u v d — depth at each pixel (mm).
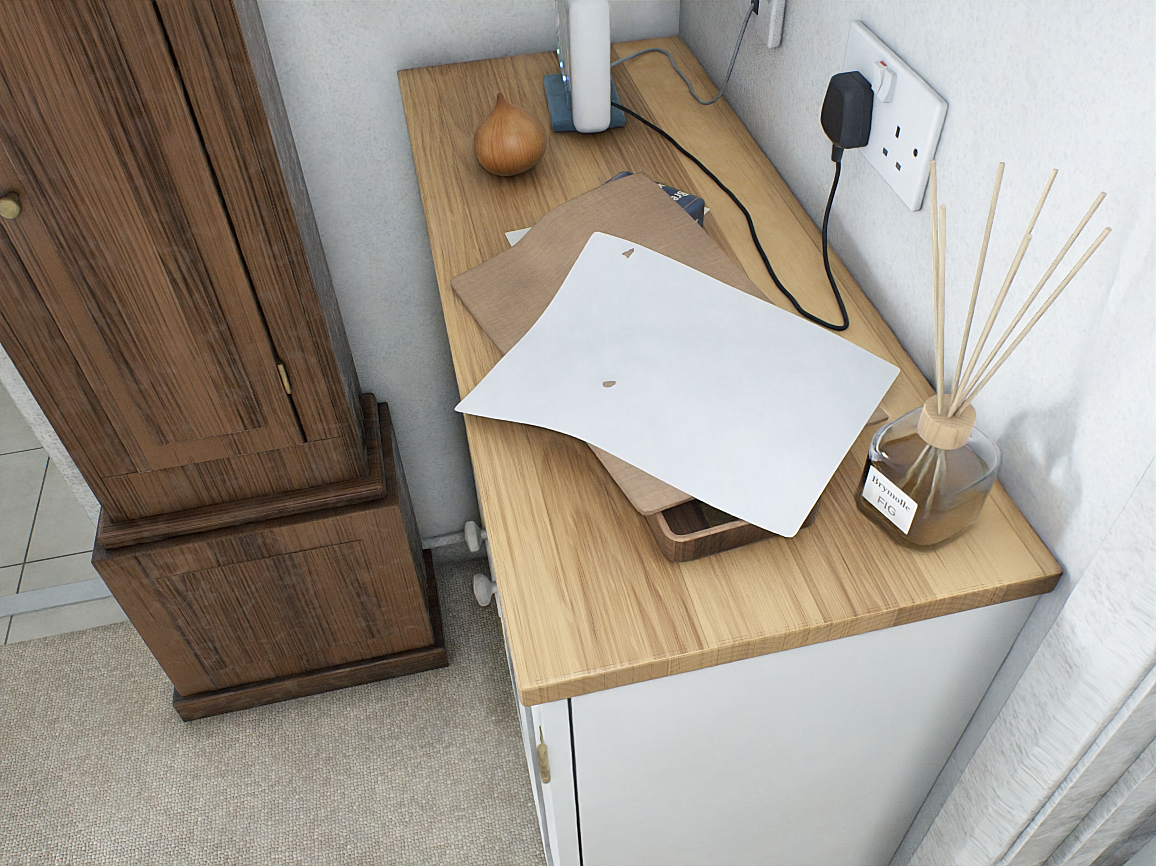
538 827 1470
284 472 1318
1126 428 529
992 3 578
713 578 605
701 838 815
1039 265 578
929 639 644
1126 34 478
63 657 1707
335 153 1207
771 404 669
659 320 745
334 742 1578
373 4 1090
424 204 925
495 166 926
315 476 1337
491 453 688
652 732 650
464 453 1645
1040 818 687
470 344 774
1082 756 623
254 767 1552
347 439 1301
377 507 1360
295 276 1101
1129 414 525
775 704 662
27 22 843
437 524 1763
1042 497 617
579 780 678
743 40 986
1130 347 515
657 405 670
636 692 604
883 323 779
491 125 912
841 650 626
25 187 947
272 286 1104
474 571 1816
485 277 822
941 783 839
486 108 1060
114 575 1333
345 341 1370
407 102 1075
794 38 863
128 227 1001
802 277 825
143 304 1069
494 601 1766
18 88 880
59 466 1452
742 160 966
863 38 722
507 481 668
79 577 1832
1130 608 527
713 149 983
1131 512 513
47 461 2052
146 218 998
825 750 739
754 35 954
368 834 1470
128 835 1479
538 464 679
